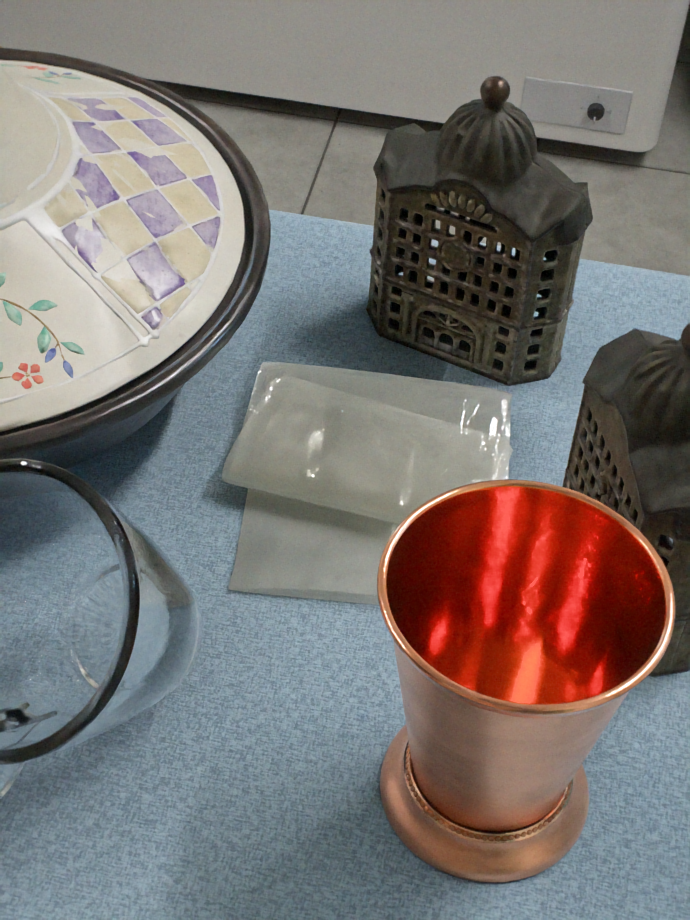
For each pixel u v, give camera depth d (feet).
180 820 1.599
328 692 1.716
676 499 1.565
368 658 1.750
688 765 1.669
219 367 2.071
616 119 7.045
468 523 1.487
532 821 1.548
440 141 1.892
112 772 1.635
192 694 1.707
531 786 1.452
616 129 7.083
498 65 6.974
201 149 2.024
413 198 1.936
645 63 6.817
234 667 1.735
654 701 1.725
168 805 1.610
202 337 1.794
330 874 1.563
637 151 7.160
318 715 1.695
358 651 1.757
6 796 1.610
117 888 1.543
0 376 1.699
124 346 1.755
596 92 6.964
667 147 7.436
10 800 1.607
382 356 2.098
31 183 1.781
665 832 1.611
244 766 1.647
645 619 1.423
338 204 7.029
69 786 1.621
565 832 1.581
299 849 1.581
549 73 6.951
